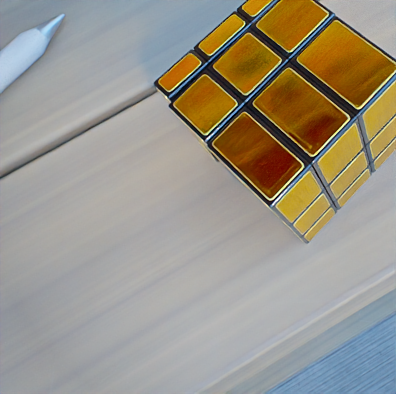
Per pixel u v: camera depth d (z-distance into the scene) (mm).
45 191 238
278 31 180
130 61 257
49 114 253
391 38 239
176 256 218
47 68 263
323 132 164
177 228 222
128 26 265
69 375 207
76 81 257
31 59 259
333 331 711
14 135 251
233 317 205
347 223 212
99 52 262
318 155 162
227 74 178
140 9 268
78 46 265
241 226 218
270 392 991
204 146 214
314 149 163
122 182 234
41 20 275
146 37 261
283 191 160
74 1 276
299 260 209
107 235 226
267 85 174
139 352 206
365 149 190
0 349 215
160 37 259
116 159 238
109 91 252
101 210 230
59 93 256
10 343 215
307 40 177
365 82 168
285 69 175
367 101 166
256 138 168
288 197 164
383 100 171
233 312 206
